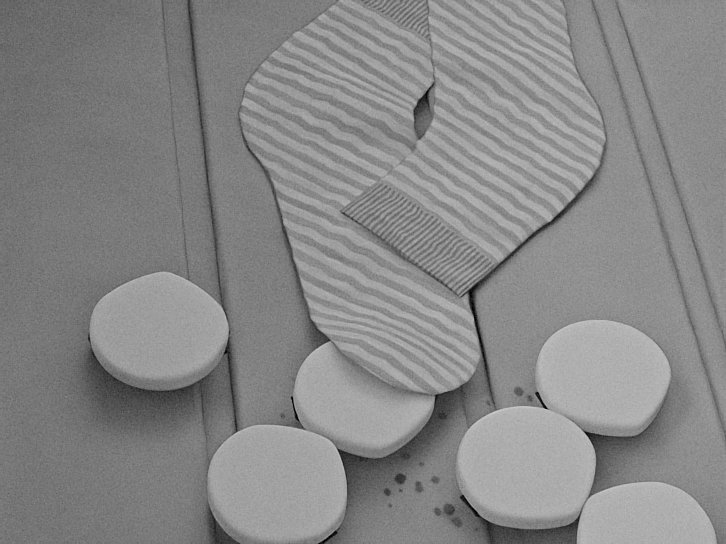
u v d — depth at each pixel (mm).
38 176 822
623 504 716
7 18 883
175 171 830
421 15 896
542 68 874
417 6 900
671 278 809
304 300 789
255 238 808
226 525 701
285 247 806
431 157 838
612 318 793
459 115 858
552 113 862
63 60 867
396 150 840
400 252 800
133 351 746
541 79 871
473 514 728
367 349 747
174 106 861
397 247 800
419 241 803
